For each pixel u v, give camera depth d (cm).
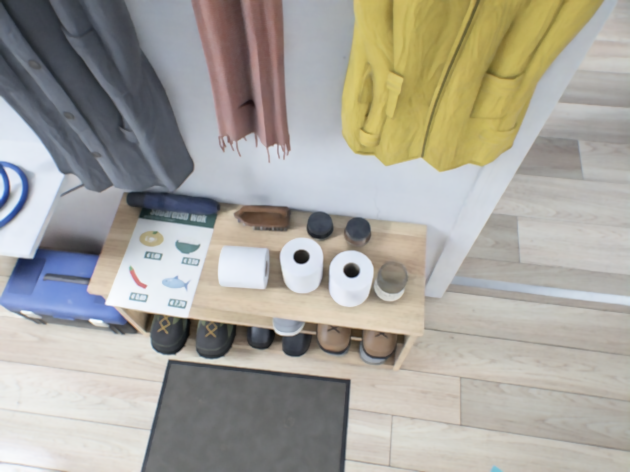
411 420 155.4
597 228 184.7
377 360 154.3
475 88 81.1
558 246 181.7
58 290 159.4
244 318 144.8
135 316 155.1
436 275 158.0
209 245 132.7
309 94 97.7
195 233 134.4
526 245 182.2
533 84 77.6
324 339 136.9
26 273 162.2
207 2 73.7
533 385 159.5
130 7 85.7
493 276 176.9
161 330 156.2
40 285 160.4
